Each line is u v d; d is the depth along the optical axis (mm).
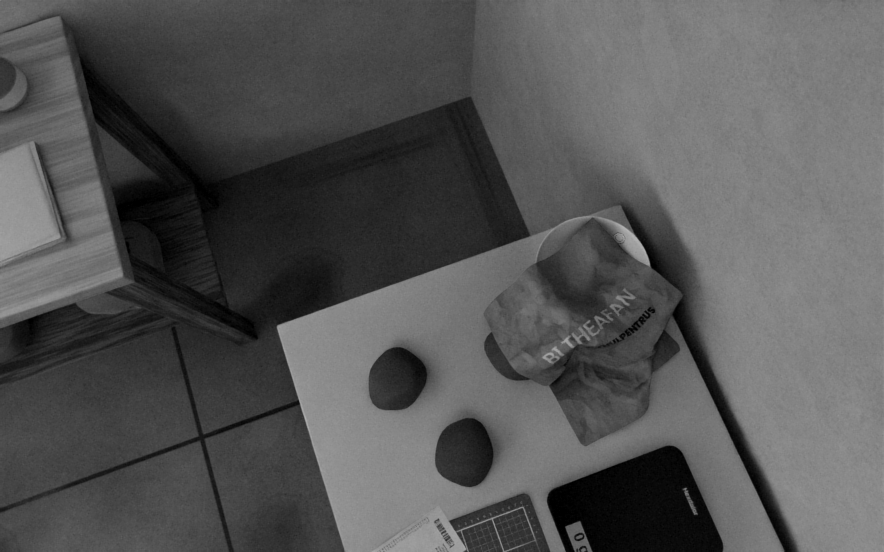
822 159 600
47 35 1147
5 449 1766
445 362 997
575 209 1378
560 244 955
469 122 1982
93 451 1758
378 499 947
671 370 984
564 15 1069
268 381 1793
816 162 609
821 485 804
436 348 1003
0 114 1108
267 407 1775
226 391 1789
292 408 1772
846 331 653
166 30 1296
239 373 1801
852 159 564
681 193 891
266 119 1728
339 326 1016
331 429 975
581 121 1163
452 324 1012
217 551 1683
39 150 1083
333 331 1014
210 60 1427
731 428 1002
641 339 887
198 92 1519
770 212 707
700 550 901
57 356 1605
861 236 586
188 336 1833
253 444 1750
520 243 1043
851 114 547
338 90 1717
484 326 1009
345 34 1506
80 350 1607
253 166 1944
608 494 923
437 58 1738
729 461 947
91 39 1250
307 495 1712
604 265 932
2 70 1056
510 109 1604
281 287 1862
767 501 969
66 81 1121
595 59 1011
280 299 1853
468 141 1965
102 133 1538
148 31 1282
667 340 987
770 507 966
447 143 1966
